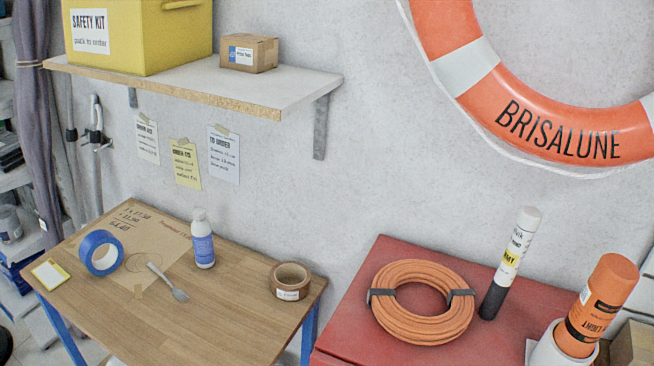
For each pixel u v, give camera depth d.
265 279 0.999
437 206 0.813
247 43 0.712
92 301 0.844
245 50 0.719
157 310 0.859
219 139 0.987
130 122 1.121
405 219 0.860
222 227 1.133
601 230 0.675
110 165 1.269
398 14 0.680
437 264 0.757
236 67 0.746
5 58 1.278
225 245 1.100
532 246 0.756
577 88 0.597
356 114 0.803
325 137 0.853
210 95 0.614
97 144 1.186
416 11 0.563
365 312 0.677
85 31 0.701
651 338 0.611
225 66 0.758
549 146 0.552
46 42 1.056
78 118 1.250
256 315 0.889
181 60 0.763
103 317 0.809
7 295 1.355
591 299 0.463
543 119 0.542
